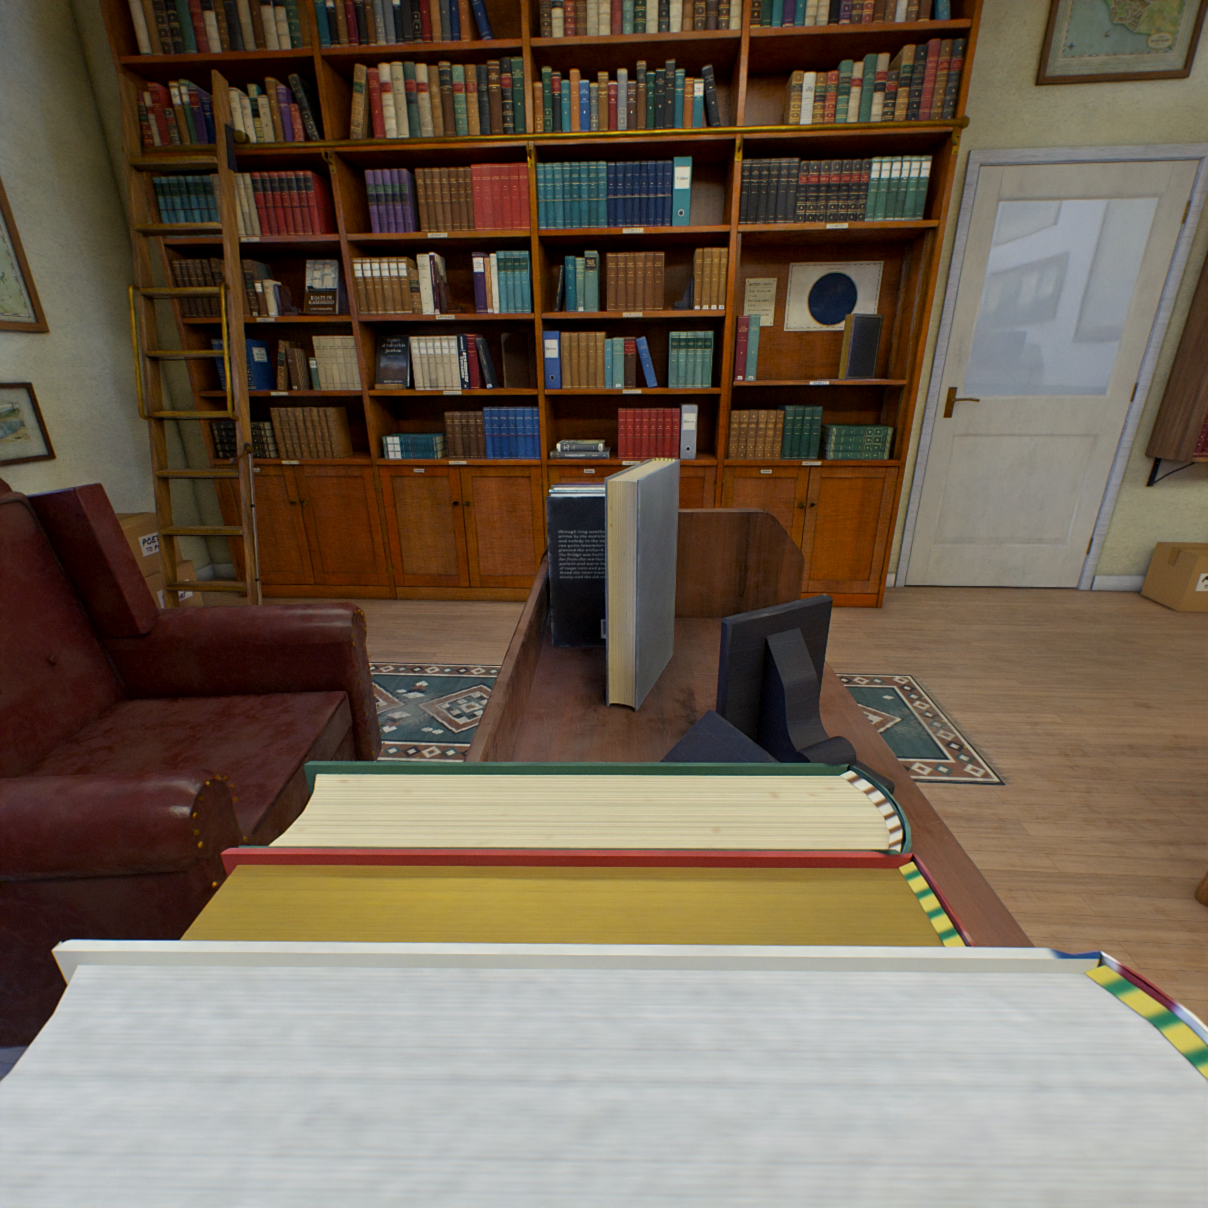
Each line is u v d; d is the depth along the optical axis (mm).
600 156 2661
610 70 2608
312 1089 70
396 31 2441
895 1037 75
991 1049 73
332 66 2559
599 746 539
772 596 812
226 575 3710
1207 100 2605
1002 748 1972
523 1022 77
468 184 2606
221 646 1432
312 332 3162
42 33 2622
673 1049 73
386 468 3060
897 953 82
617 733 558
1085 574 3360
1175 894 1419
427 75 2490
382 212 2668
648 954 82
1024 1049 73
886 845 128
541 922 107
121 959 84
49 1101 69
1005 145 2708
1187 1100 68
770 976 82
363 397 2940
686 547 789
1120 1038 74
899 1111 67
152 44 2510
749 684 475
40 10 2612
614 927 106
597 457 2994
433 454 3039
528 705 607
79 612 1360
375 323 2941
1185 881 1455
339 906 111
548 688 639
